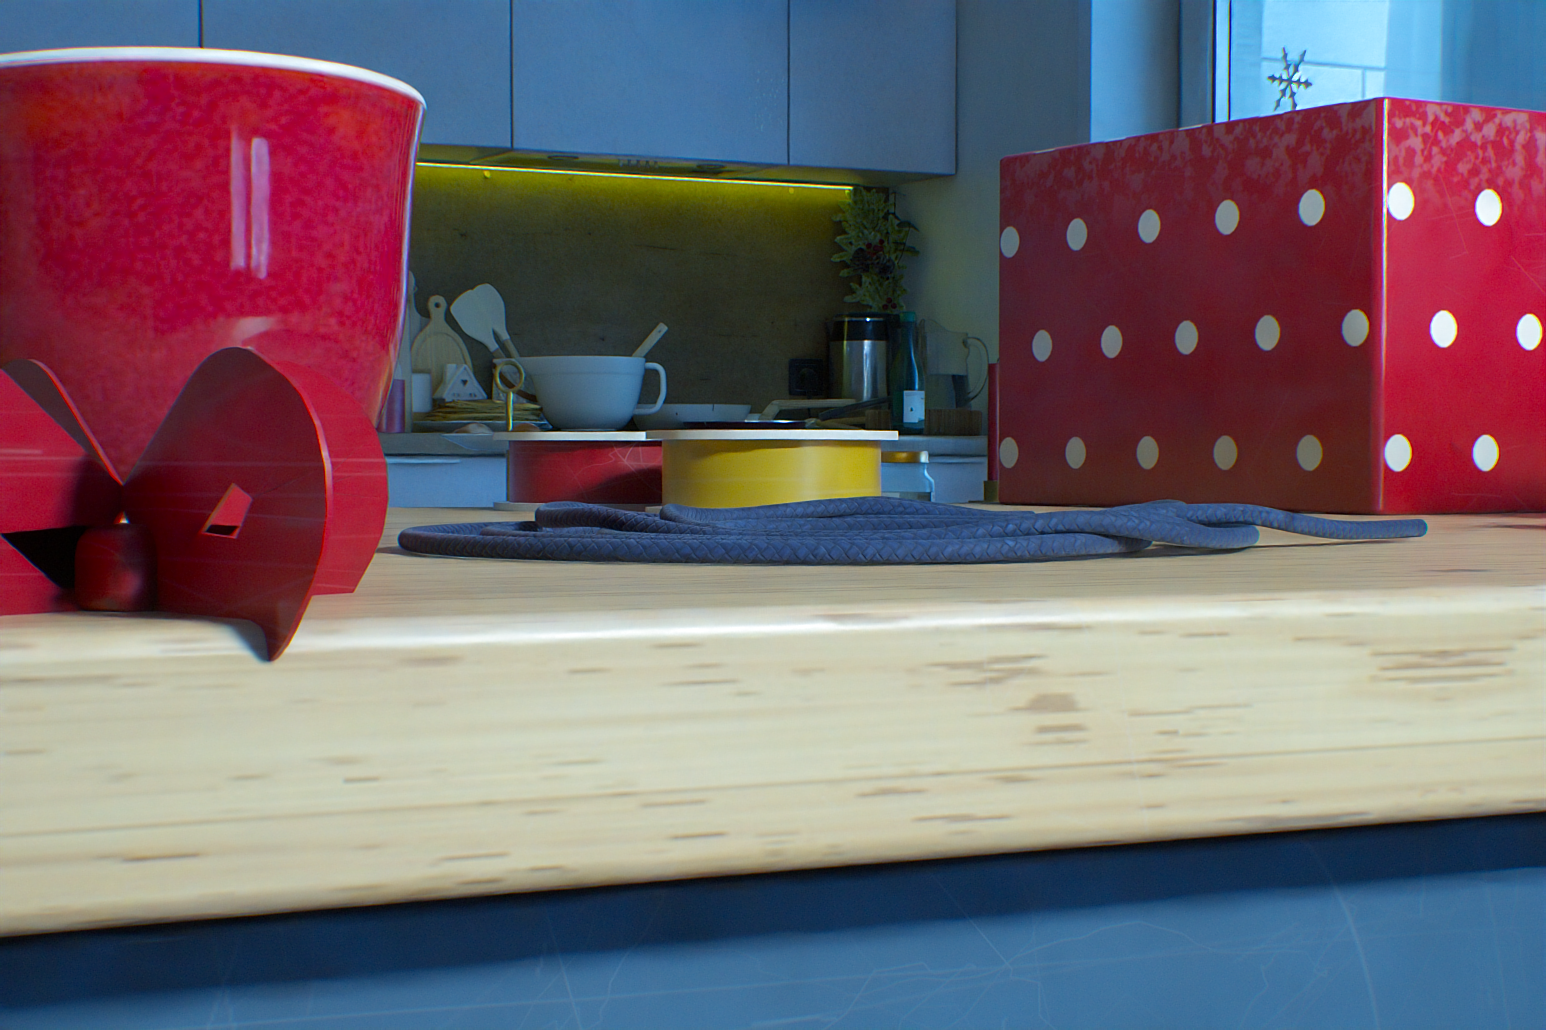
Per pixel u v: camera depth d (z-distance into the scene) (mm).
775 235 5531
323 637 225
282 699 223
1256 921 291
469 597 260
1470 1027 306
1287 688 272
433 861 230
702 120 5122
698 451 582
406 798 228
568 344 5321
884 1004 270
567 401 4925
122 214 390
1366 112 613
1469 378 627
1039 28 5102
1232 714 269
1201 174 662
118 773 217
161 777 219
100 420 396
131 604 235
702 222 5452
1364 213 614
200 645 220
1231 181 652
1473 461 629
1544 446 642
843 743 248
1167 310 673
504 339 5201
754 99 5173
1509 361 635
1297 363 633
